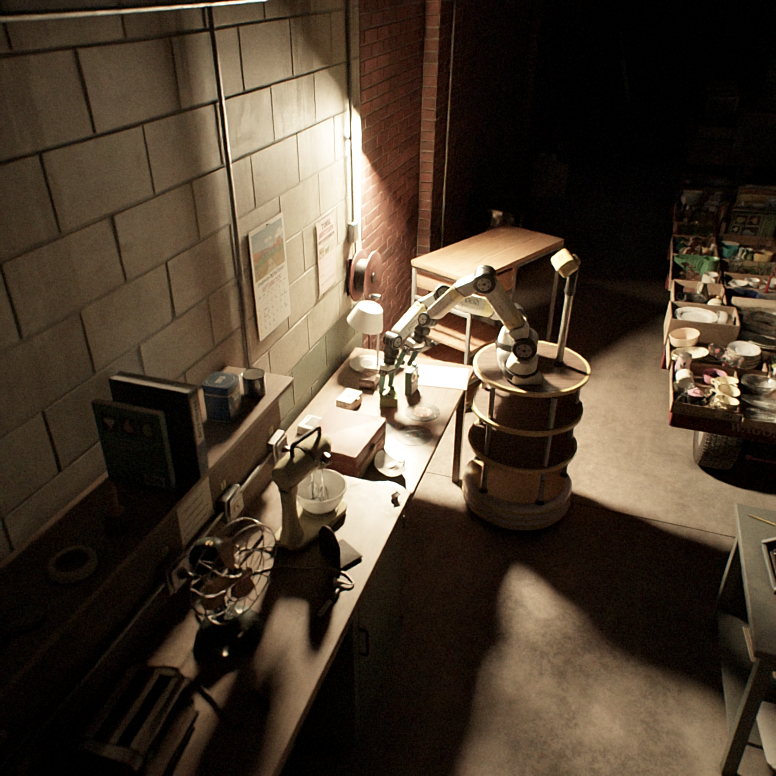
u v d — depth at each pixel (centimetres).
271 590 236.2
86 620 190.9
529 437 394.8
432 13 470.5
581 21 1219.5
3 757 169.4
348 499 276.1
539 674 317.7
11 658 163.6
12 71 169.0
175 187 232.0
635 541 390.4
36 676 177.3
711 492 427.3
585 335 605.0
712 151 808.4
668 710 305.0
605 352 578.6
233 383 239.8
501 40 707.5
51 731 186.7
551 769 282.3
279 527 262.3
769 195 592.5
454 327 507.1
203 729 194.9
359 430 315.5
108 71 196.8
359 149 376.3
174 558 221.9
